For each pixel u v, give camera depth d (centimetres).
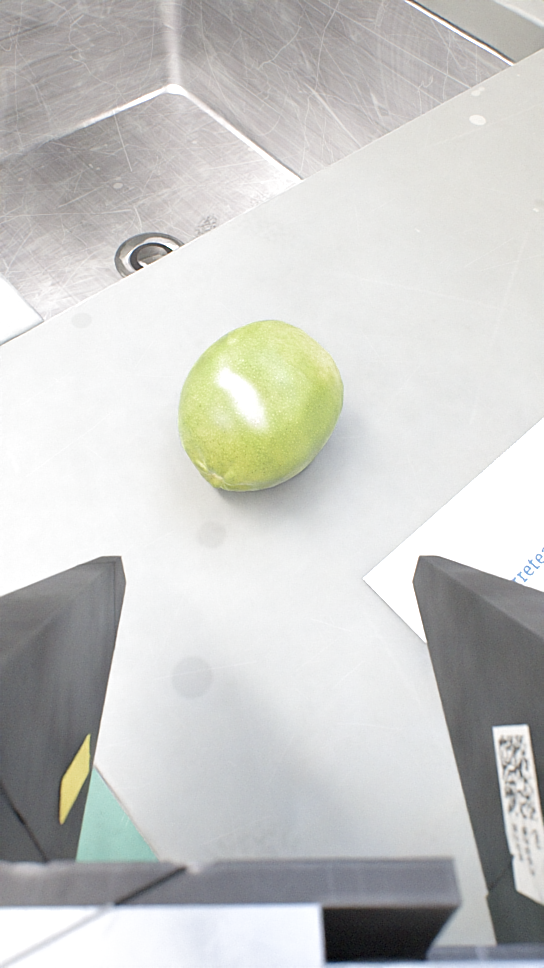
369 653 23.1
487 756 12.0
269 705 22.0
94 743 13.9
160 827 20.1
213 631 23.1
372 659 23.0
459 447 27.5
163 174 71.1
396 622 23.7
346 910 6.2
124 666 22.4
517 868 10.7
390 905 6.2
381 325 30.5
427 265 32.5
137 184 70.1
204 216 68.3
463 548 25.1
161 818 20.2
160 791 20.6
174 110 76.6
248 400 21.5
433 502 26.1
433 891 6.2
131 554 24.3
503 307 31.5
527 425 28.2
